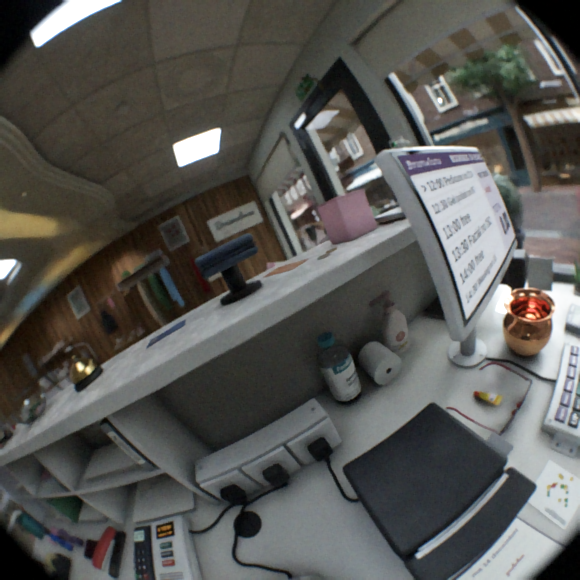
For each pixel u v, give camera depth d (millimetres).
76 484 166
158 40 420
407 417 327
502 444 110
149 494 292
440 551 55
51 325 2381
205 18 404
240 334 239
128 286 3028
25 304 1724
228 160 2866
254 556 158
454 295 190
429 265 202
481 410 243
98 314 2851
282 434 310
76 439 261
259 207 3725
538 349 212
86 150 911
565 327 202
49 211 966
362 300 508
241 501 251
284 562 143
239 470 272
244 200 3603
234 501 245
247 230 3710
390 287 539
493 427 201
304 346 466
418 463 150
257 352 428
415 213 186
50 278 1989
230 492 245
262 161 2805
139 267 2862
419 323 565
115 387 189
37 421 167
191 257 3358
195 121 1520
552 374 174
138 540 139
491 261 225
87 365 265
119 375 227
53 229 1235
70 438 243
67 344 2485
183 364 218
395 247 308
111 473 211
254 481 287
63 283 2469
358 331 517
